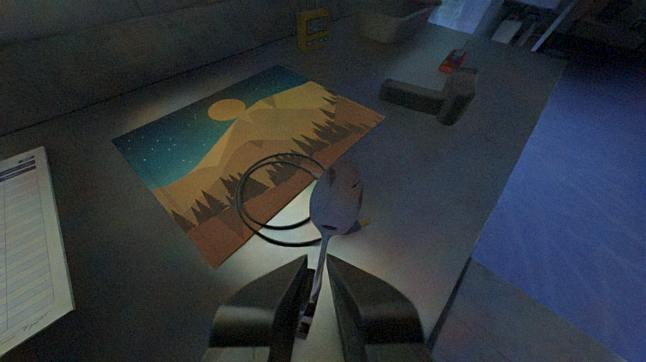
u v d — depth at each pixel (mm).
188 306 188
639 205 1320
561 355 292
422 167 295
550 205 1304
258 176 275
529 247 1139
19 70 288
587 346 299
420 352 56
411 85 351
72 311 184
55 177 269
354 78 439
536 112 381
